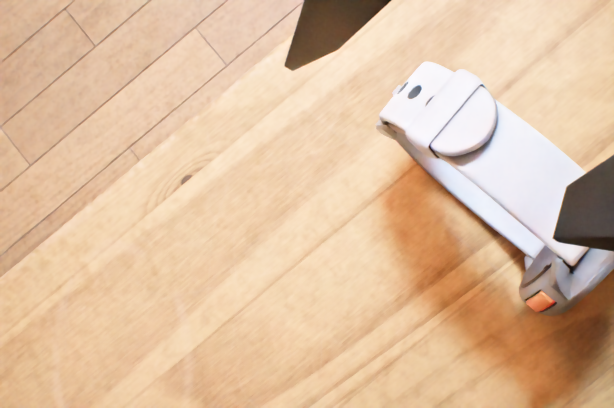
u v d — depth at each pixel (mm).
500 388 309
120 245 321
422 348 312
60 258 322
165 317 319
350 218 315
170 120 1219
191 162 320
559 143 311
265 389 315
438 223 313
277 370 315
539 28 313
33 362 322
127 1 1229
